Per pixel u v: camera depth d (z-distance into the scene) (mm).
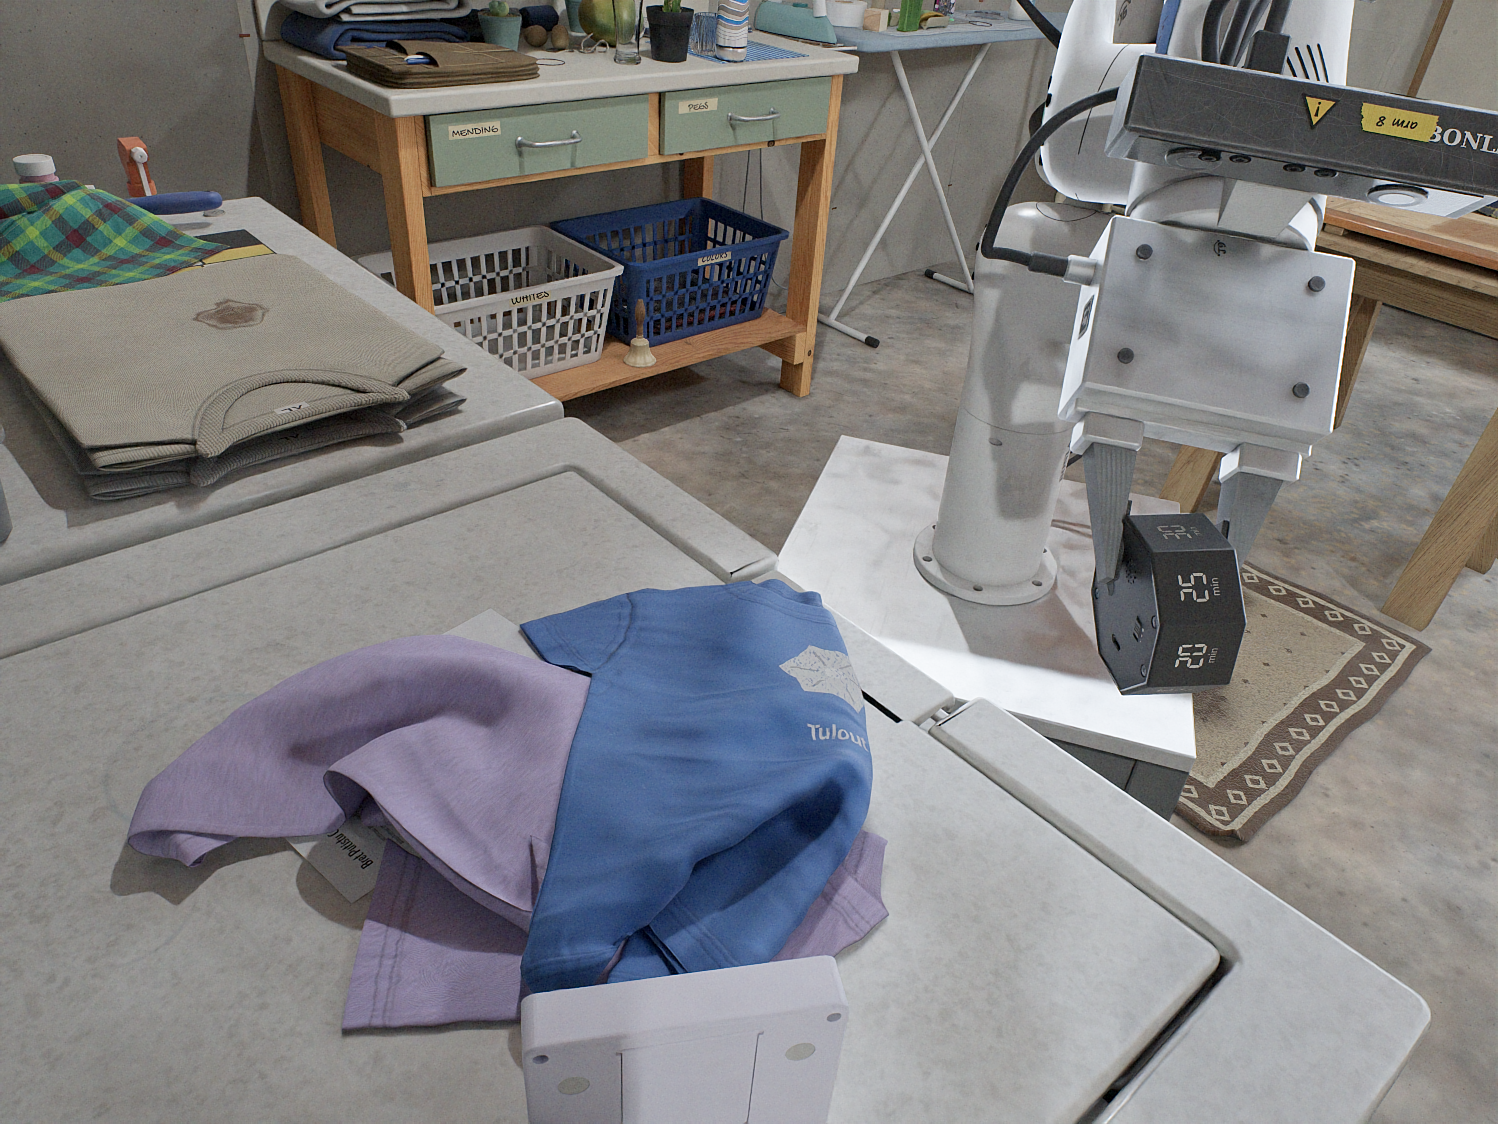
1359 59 4166
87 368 805
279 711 522
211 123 2223
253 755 510
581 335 2539
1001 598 883
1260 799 1810
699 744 529
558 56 2274
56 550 672
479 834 479
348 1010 421
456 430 833
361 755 493
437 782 499
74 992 423
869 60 3363
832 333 3439
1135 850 520
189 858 466
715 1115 360
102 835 488
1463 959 1578
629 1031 325
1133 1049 435
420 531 711
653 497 766
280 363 844
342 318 910
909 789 544
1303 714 2007
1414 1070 1424
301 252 1138
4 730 538
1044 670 821
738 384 3073
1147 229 414
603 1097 340
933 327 3540
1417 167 340
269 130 2303
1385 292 2272
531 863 472
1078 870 508
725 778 512
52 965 433
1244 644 2178
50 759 524
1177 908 496
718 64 2318
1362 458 2937
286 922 456
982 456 838
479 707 541
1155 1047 457
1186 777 763
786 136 2511
